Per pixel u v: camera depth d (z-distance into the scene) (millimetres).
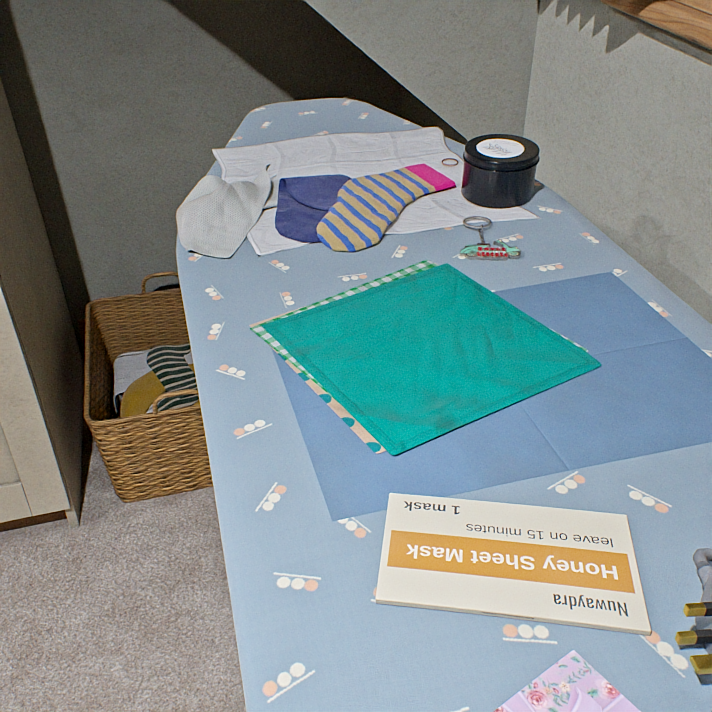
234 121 1974
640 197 1098
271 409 621
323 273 792
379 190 924
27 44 1783
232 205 877
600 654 448
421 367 656
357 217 872
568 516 521
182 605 1578
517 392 629
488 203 899
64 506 1681
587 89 1190
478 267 797
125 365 1992
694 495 543
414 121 1975
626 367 658
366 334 697
